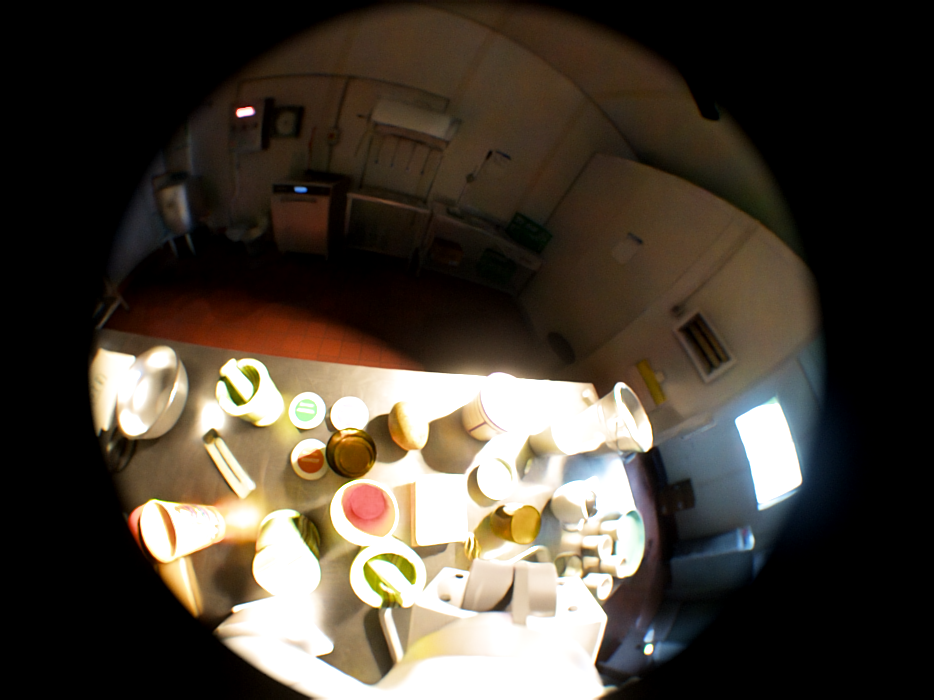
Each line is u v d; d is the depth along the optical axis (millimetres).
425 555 241
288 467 235
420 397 425
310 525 186
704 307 690
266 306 1165
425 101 906
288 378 316
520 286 2681
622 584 809
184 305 717
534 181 1713
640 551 324
